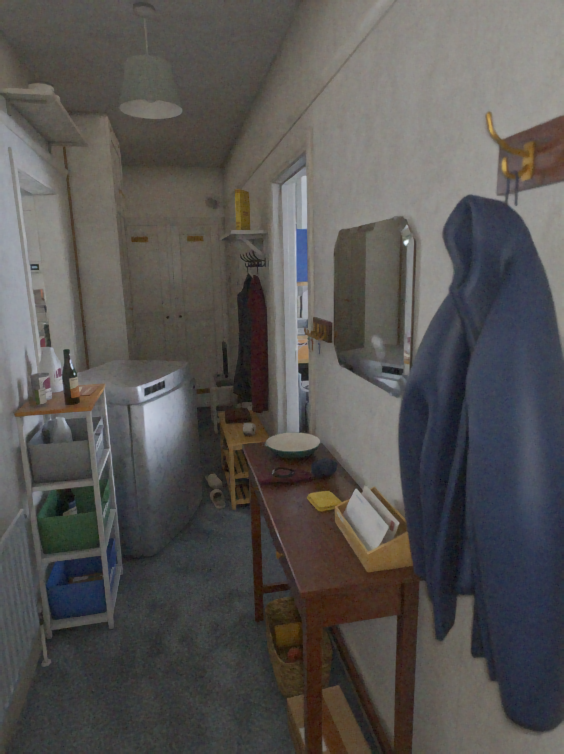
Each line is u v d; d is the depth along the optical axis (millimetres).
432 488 925
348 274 1592
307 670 1206
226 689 1856
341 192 1653
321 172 1852
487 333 729
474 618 873
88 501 2422
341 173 1641
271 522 1457
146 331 5311
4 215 2019
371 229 1388
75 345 3181
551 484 625
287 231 2798
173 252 5195
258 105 2978
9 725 1678
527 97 785
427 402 921
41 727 1724
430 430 895
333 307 1817
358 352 1550
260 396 3269
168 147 4246
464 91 947
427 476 922
